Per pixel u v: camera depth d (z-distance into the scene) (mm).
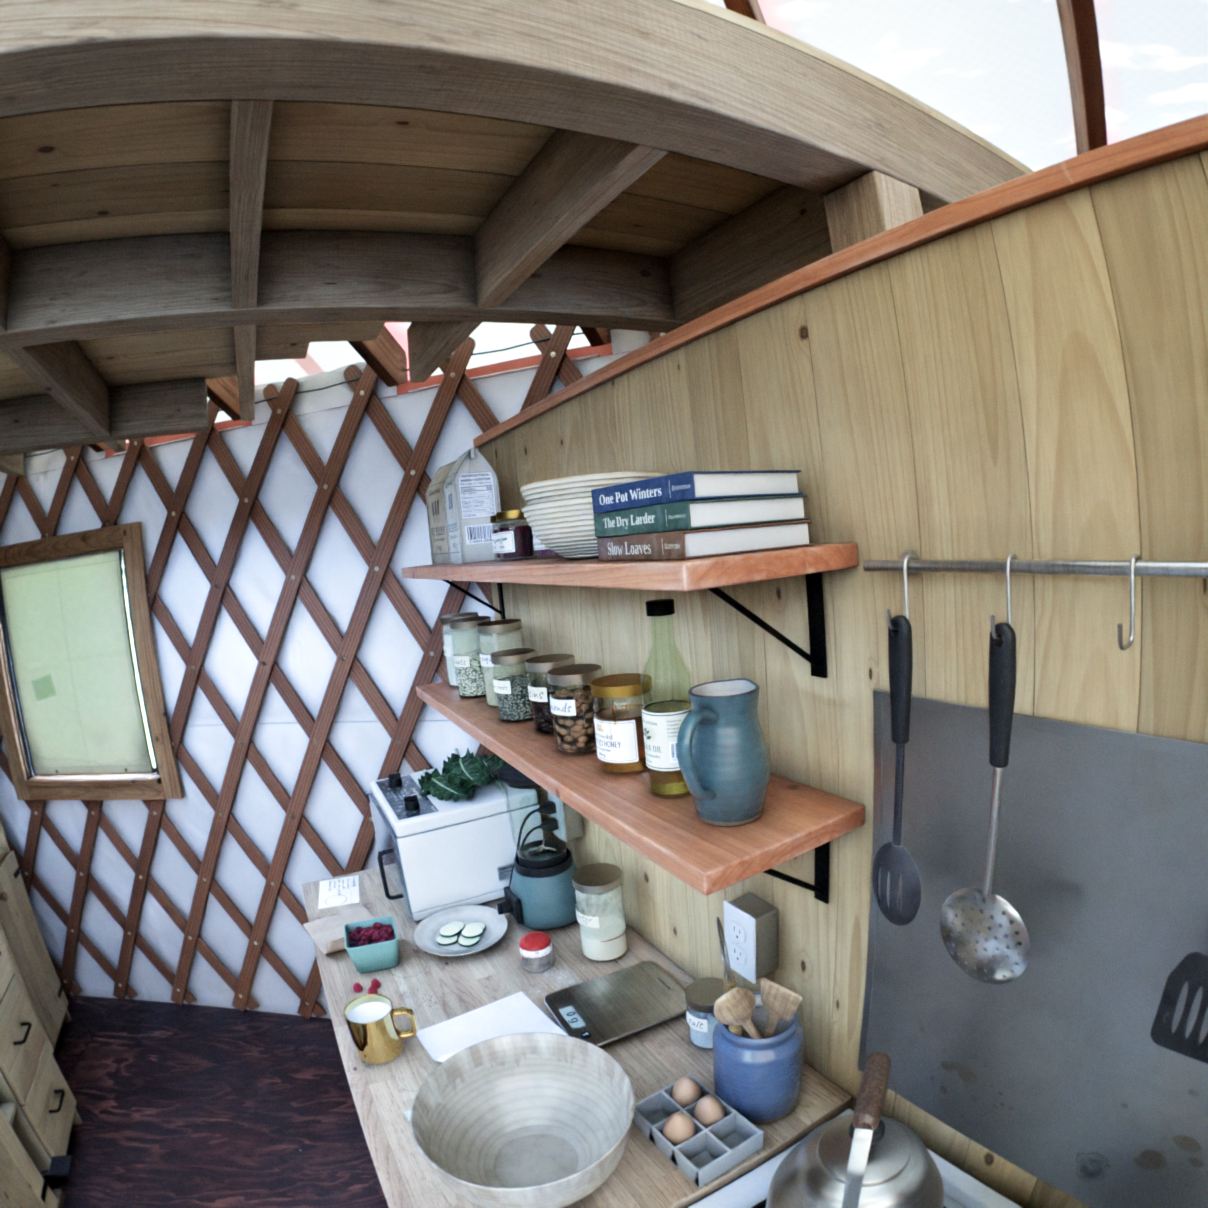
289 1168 1461
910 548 656
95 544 2001
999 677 513
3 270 705
